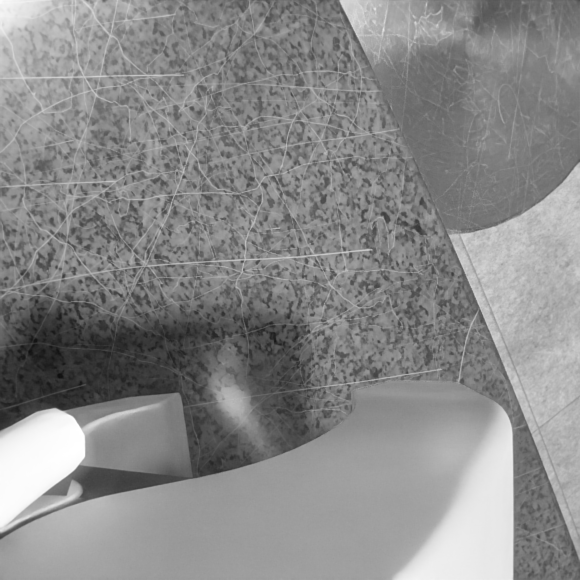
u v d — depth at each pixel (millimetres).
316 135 273
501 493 103
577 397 1378
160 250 266
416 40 580
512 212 652
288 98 266
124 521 90
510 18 601
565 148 653
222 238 272
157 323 273
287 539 82
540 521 370
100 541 85
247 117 263
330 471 99
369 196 287
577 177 1237
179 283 272
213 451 295
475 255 1209
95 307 264
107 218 257
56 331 261
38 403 266
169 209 263
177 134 256
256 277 281
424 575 75
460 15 586
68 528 88
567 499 1451
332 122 274
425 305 309
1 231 245
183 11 245
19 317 256
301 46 262
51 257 254
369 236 292
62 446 95
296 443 307
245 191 270
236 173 267
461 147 619
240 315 283
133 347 273
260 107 263
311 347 297
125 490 104
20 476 85
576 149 657
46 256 253
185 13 245
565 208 1246
